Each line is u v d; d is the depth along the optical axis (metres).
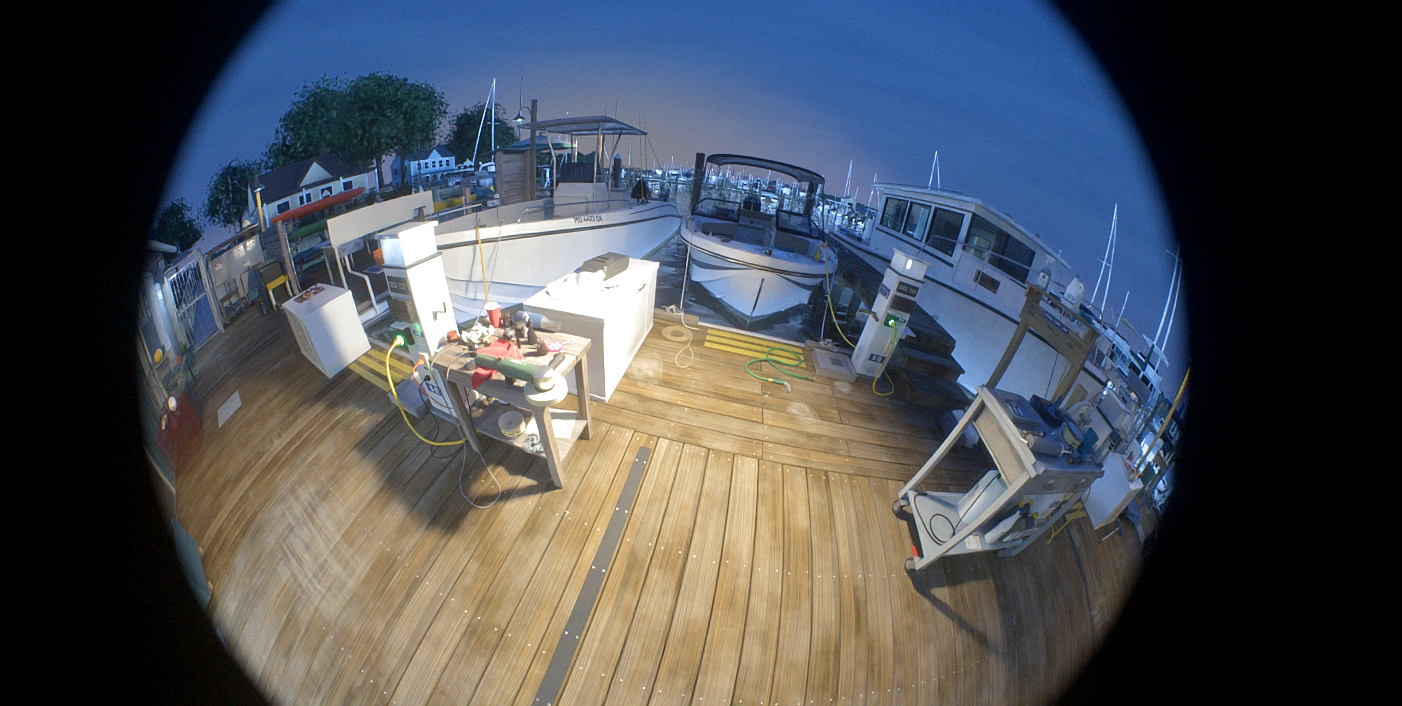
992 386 1.563
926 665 0.515
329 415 1.323
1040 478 0.435
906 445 1.673
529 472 1.374
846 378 2.271
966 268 2.416
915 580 0.898
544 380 0.927
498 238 2.401
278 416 1.117
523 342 1.239
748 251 2.810
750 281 2.978
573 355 1.194
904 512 1.241
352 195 4.468
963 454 1.564
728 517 1.277
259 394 1.169
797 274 2.759
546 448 1.162
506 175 4.895
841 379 2.289
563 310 1.564
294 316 1.346
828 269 2.921
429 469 1.254
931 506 1.055
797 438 1.725
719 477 1.469
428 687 0.429
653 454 1.570
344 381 1.623
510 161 4.689
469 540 1.012
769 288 2.970
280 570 0.413
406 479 1.165
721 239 3.070
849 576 0.990
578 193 4.405
